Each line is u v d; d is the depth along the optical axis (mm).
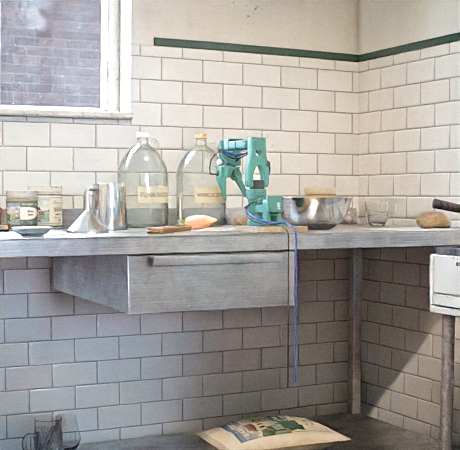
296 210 2696
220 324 3218
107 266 2420
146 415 3107
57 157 2936
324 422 3270
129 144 3043
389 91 3270
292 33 3306
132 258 2280
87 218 2447
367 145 3398
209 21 3158
